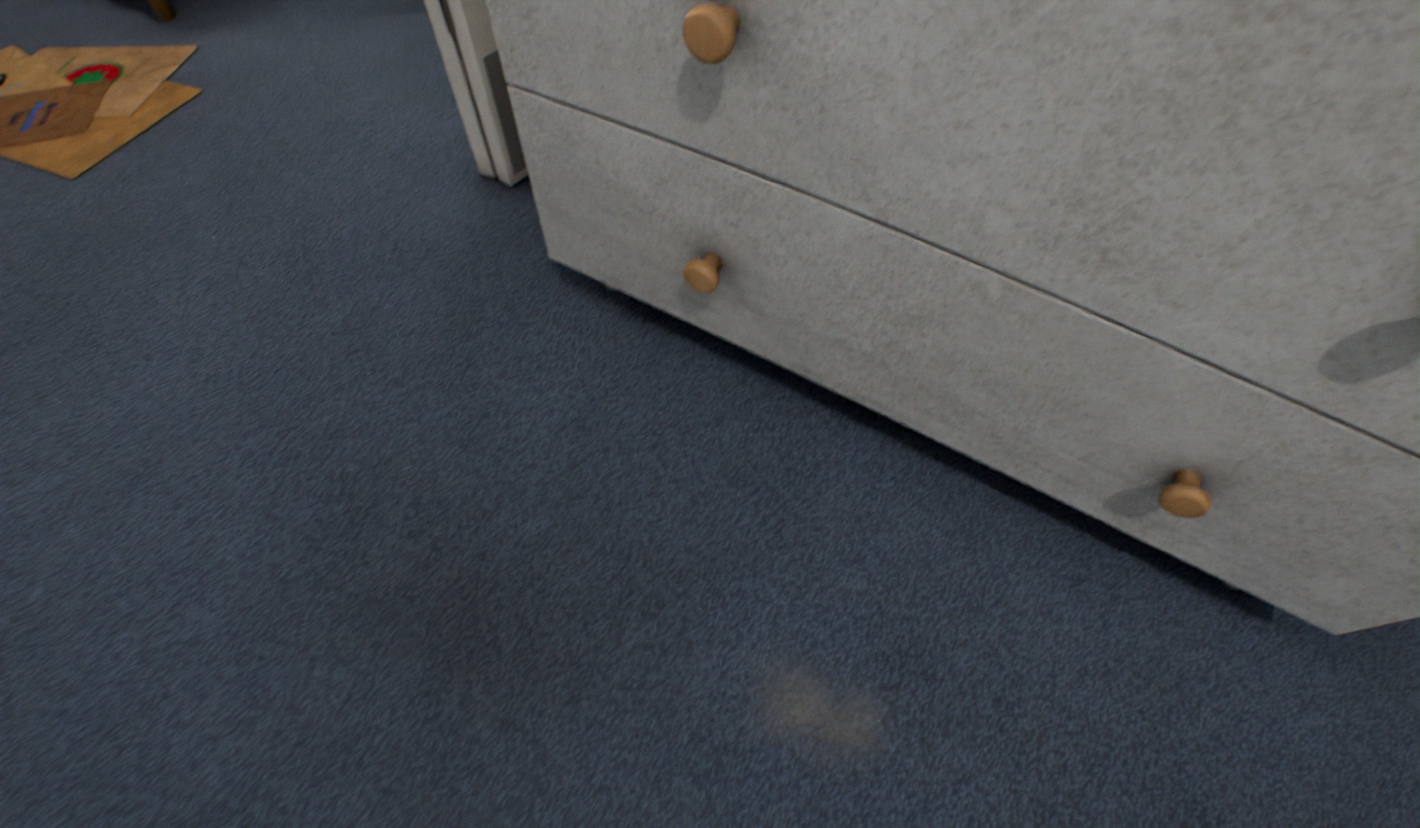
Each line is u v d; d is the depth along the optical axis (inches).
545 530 22.68
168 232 30.52
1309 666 20.80
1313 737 19.50
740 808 18.08
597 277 25.66
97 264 29.13
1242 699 20.14
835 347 21.24
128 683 18.97
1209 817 18.17
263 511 22.50
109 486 22.71
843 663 20.53
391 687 19.45
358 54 40.61
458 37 25.97
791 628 21.12
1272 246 11.52
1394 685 20.49
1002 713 19.77
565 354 27.08
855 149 14.97
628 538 22.66
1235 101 10.12
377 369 26.26
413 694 19.38
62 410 24.46
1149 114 11.00
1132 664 20.73
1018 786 18.59
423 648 20.18
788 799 18.25
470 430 24.82
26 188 32.19
